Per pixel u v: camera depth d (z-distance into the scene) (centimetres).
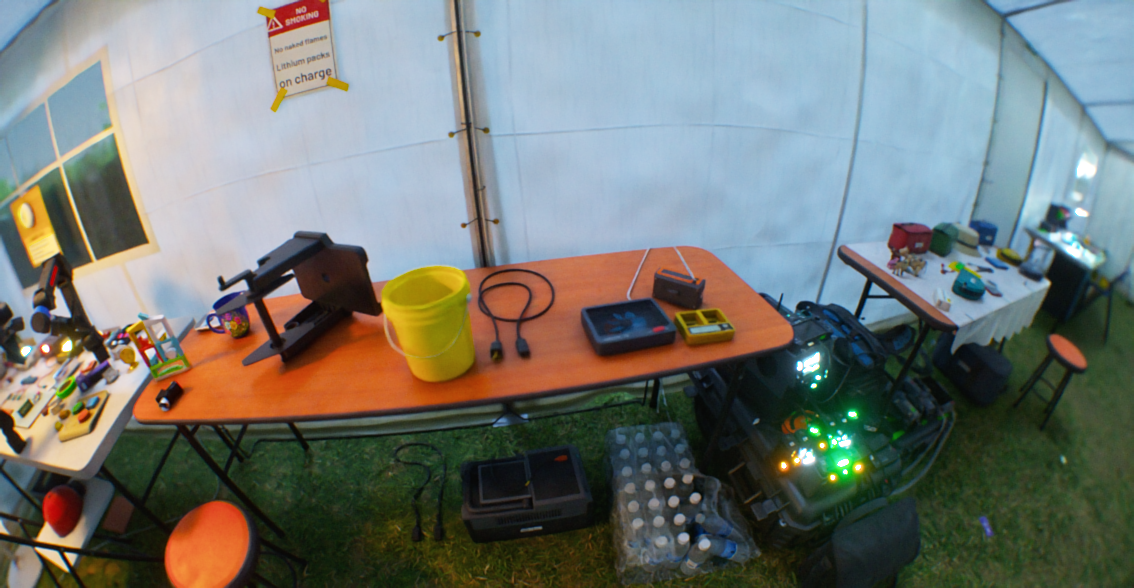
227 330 95.1
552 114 108.2
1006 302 88.2
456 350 80.1
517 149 112.5
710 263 122.2
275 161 100.2
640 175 122.2
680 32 98.6
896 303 181.6
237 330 96.7
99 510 64.9
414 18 87.2
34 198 67.8
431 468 143.7
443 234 123.0
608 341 84.9
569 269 123.0
